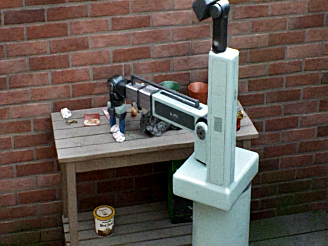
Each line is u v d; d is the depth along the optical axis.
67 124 4.044
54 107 4.177
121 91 3.806
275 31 4.308
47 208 4.393
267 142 4.560
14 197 4.321
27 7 3.946
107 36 4.098
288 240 4.567
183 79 4.287
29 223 4.404
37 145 4.240
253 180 4.635
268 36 4.310
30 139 4.216
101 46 4.111
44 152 4.262
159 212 4.400
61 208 4.413
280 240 4.568
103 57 4.136
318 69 4.455
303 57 4.408
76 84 4.158
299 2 4.273
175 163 4.166
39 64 4.069
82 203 4.434
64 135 3.960
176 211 4.275
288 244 4.535
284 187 4.704
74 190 3.872
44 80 4.109
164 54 4.206
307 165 4.686
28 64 4.059
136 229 4.266
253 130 3.995
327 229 4.657
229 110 3.155
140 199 4.508
